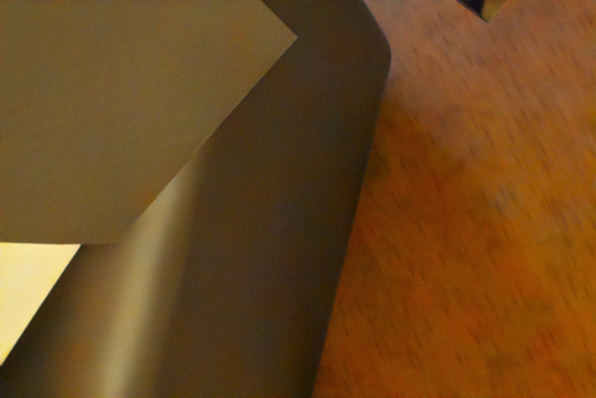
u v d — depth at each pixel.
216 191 0.061
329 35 0.077
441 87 0.103
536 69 0.100
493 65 0.102
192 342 0.062
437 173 0.101
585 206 0.094
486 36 0.103
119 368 0.054
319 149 0.080
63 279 0.053
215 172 0.061
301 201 0.078
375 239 0.102
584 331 0.091
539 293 0.094
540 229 0.095
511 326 0.094
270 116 0.068
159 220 0.056
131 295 0.055
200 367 0.064
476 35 0.103
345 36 0.082
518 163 0.098
